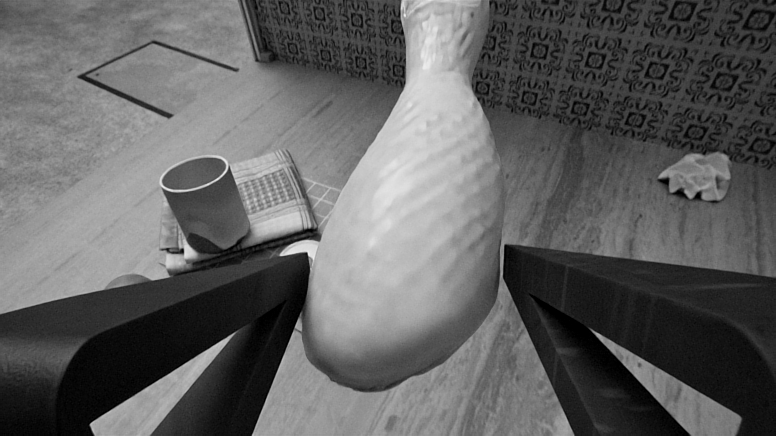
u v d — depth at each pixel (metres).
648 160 0.611
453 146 0.108
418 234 0.096
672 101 0.586
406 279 0.093
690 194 0.556
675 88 0.574
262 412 0.402
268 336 0.096
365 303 0.093
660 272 0.068
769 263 0.484
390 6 0.686
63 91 2.287
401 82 0.772
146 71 2.387
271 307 0.096
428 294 0.093
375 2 0.693
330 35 0.776
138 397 0.418
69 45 2.677
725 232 0.517
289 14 0.788
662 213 0.542
